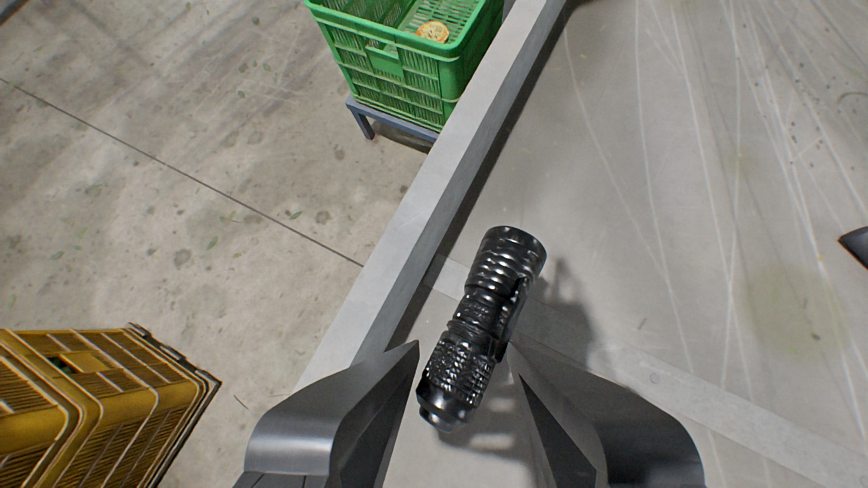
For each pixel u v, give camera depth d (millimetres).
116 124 1296
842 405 213
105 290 1070
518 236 136
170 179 1187
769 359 225
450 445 226
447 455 224
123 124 1292
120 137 1272
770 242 249
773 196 260
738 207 260
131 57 1410
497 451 223
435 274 264
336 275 1014
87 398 654
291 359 946
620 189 274
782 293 237
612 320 242
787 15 314
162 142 1245
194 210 1136
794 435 210
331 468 61
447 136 224
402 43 648
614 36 324
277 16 1407
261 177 1154
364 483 85
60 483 629
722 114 287
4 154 1300
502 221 274
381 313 197
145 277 1072
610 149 286
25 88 1409
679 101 295
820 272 239
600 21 332
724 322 235
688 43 314
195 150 1219
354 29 677
